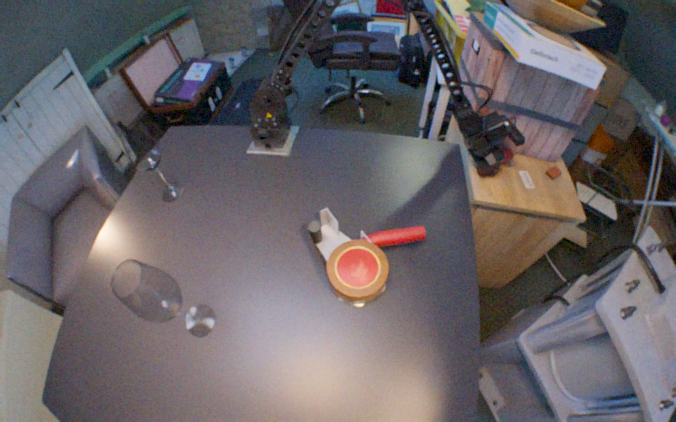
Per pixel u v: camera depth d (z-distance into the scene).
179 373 0.411
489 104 0.701
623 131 1.379
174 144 0.783
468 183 0.823
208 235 0.583
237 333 0.460
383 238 0.517
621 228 1.375
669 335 0.251
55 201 0.989
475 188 0.745
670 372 0.230
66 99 1.132
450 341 0.438
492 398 0.935
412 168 0.674
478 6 0.901
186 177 0.692
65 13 0.712
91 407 0.339
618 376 0.344
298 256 0.548
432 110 1.527
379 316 0.473
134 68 1.598
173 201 0.645
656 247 0.384
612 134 1.456
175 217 0.615
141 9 1.593
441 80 1.052
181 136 0.804
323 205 0.618
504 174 0.775
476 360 0.412
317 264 0.537
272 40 2.836
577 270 1.245
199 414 0.370
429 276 0.512
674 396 0.187
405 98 2.203
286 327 0.467
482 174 0.766
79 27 0.958
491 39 0.561
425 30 0.452
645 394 0.233
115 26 1.428
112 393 0.368
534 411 0.669
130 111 2.130
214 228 0.593
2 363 0.365
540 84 0.594
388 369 0.419
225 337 0.455
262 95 0.579
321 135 0.757
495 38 0.544
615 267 0.592
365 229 0.578
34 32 0.570
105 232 0.597
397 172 0.667
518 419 0.733
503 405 0.906
